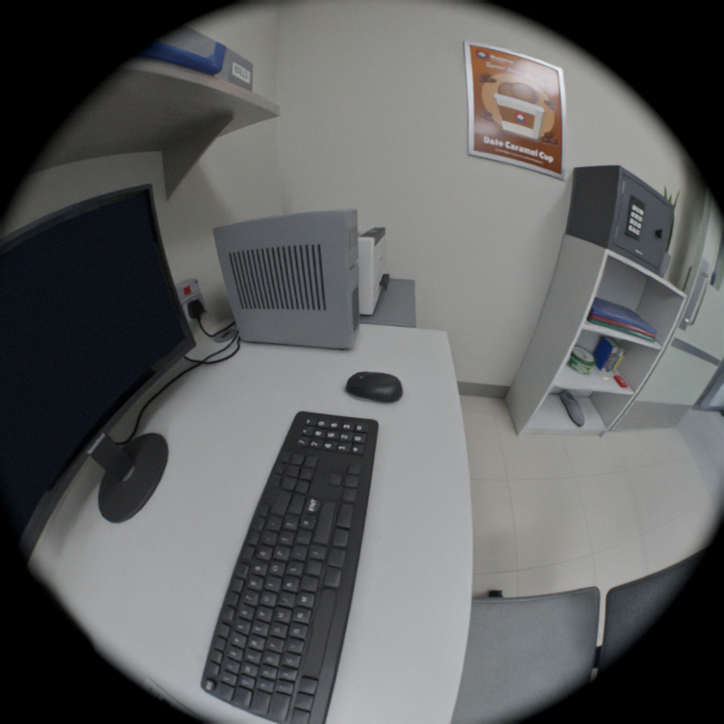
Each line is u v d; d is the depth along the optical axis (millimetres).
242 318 522
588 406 1152
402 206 861
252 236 393
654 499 574
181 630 107
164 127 193
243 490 280
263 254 414
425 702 65
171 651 76
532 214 737
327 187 853
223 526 235
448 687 77
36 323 96
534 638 189
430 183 774
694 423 806
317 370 486
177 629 106
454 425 367
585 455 969
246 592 160
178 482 274
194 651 90
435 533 236
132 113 100
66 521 145
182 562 183
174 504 245
